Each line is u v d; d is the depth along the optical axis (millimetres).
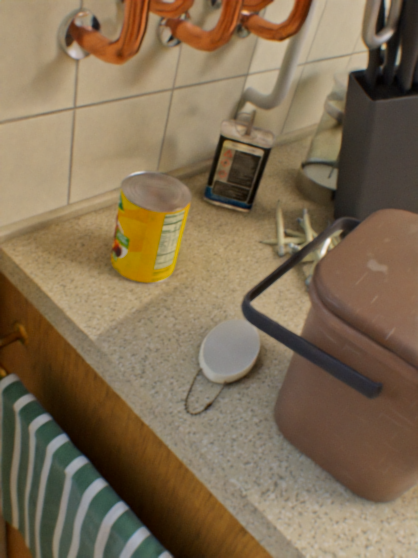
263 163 715
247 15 687
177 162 781
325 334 398
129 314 569
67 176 639
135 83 629
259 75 800
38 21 496
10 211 608
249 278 656
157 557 490
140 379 509
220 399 512
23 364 692
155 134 709
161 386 509
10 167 571
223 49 706
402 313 374
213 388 520
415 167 662
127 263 596
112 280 602
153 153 730
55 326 581
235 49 724
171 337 558
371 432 416
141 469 565
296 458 481
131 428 546
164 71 652
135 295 592
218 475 462
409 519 460
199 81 710
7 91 516
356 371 373
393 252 430
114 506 515
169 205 557
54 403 667
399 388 377
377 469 431
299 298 648
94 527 541
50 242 628
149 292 601
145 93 651
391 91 622
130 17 465
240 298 626
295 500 451
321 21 833
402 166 659
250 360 537
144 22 470
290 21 645
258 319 405
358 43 961
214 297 617
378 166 655
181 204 563
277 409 496
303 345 389
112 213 696
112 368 525
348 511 454
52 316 577
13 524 789
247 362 534
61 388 634
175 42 625
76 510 562
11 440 640
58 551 691
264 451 480
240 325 571
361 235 439
